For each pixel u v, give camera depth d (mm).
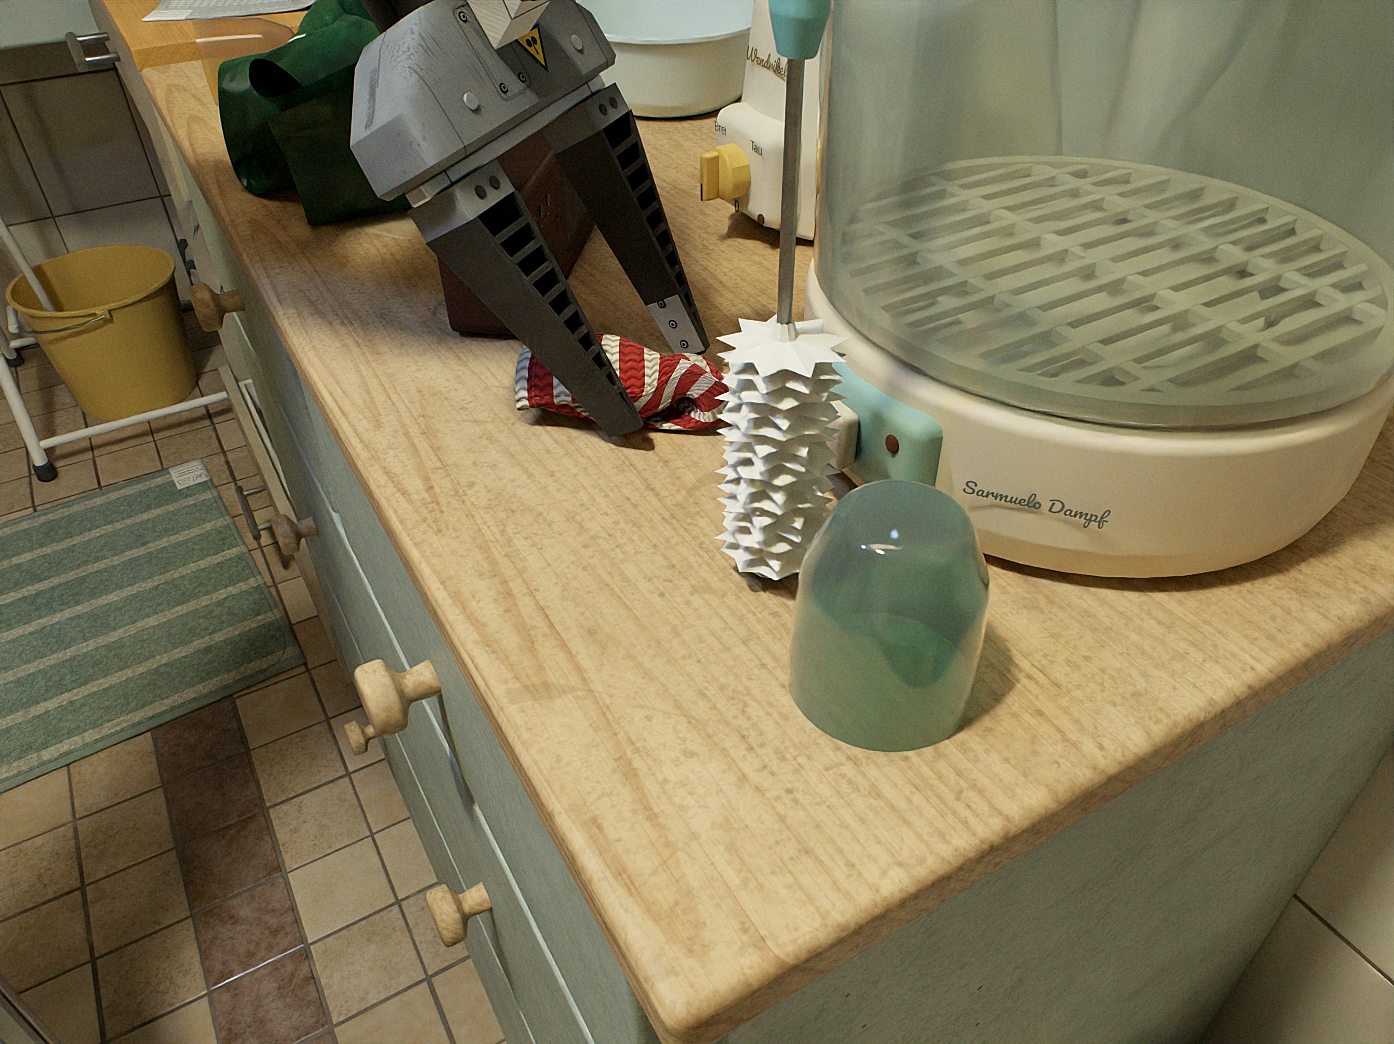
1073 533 334
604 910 266
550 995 485
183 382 1996
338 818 1267
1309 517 344
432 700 511
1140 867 410
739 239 575
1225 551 338
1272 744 410
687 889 267
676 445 421
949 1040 406
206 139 710
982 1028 421
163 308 1890
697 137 703
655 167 661
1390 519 380
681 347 455
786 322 300
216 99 778
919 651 331
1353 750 487
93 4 1272
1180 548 334
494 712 318
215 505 1742
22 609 1551
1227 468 314
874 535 376
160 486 1785
